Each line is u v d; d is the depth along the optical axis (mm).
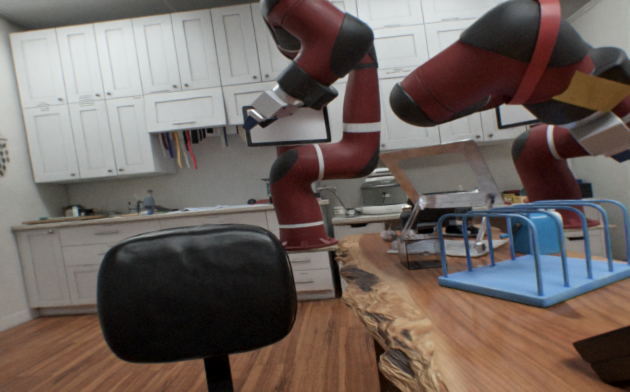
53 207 3175
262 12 625
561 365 320
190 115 2853
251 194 3266
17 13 2891
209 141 3266
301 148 1048
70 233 2732
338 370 1595
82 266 2740
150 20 2849
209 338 782
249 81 2823
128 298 755
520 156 1077
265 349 1886
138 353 752
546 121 448
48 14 2945
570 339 368
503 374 314
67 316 2798
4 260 2649
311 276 2629
